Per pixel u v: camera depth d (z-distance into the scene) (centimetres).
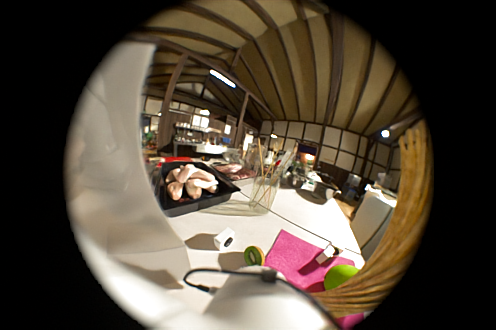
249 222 27.4
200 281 7.9
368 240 33.6
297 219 31.9
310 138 423.0
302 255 15.8
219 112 627.6
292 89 281.9
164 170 40.6
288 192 59.8
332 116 274.6
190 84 359.7
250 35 91.8
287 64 178.3
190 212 23.8
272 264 13.9
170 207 16.5
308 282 8.5
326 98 225.5
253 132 601.2
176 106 372.8
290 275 10.9
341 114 237.3
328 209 42.2
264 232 24.0
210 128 244.4
